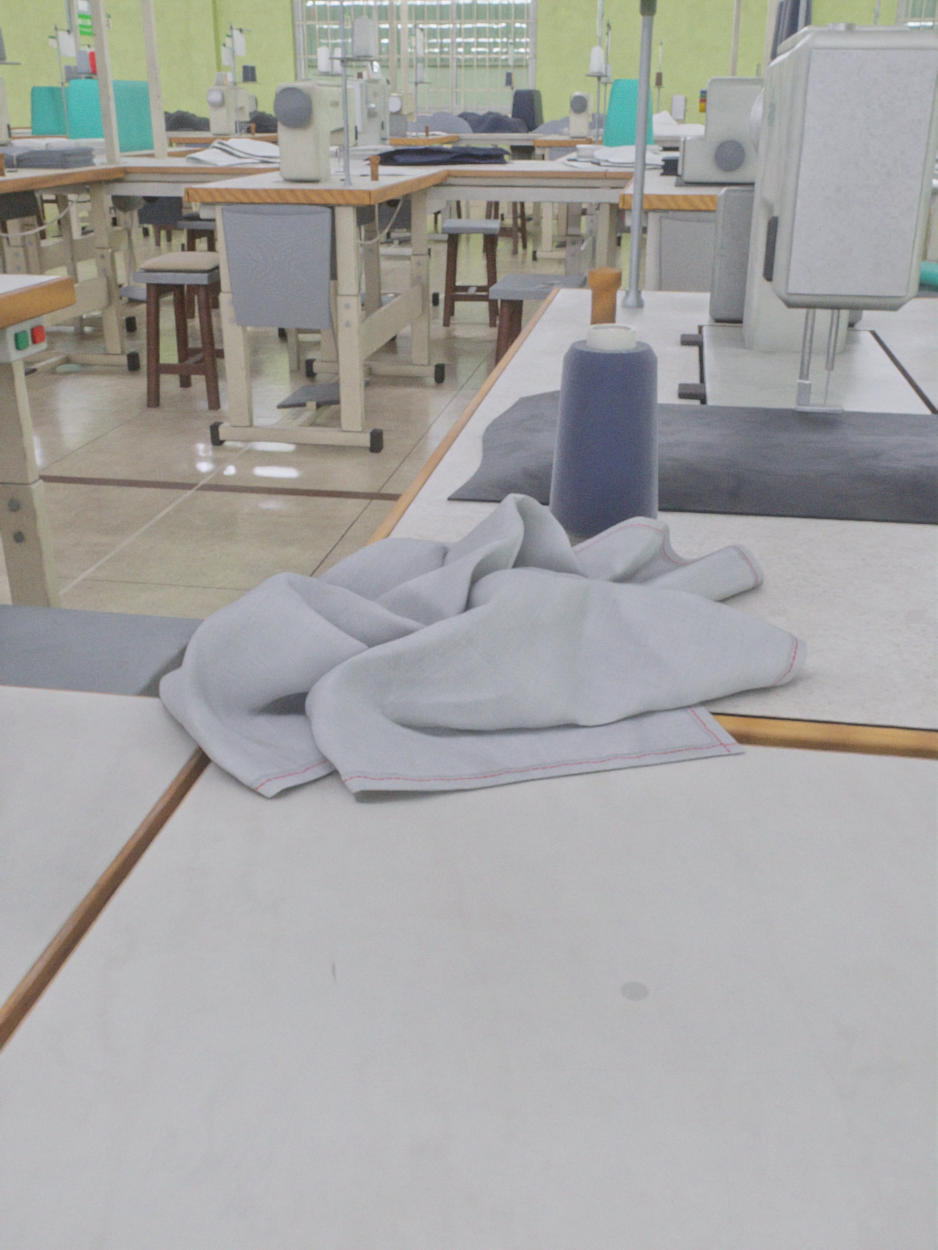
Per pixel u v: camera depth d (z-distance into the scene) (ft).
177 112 30.839
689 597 1.658
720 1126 0.952
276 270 11.249
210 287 13.441
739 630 1.637
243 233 11.169
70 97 17.969
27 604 6.030
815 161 2.693
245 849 1.302
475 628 1.480
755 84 11.073
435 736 1.525
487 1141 0.937
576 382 2.078
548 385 3.424
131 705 1.610
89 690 3.850
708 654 1.609
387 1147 0.932
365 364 15.019
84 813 1.366
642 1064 1.013
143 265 13.132
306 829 1.338
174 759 1.479
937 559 2.133
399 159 14.647
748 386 3.421
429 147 14.857
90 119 18.040
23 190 12.562
